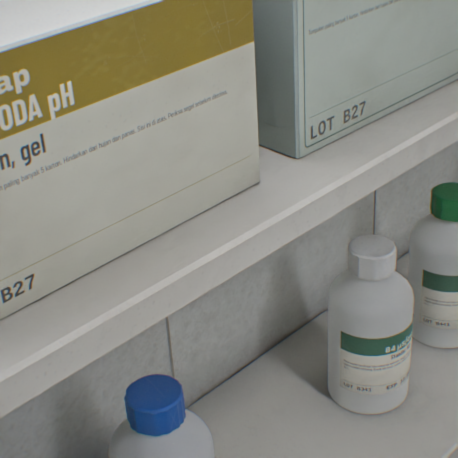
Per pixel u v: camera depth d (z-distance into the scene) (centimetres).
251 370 71.1
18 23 31.2
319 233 73.7
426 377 69.2
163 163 36.1
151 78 34.1
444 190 68.2
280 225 38.5
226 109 37.8
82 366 32.4
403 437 63.6
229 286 67.1
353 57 43.4
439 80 49.7
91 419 60.7
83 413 59.9
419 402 66.7
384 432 64.1
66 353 31.6
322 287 76.8
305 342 73.9
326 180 41.0
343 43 42.4
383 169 43.2
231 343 69.7
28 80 30.0
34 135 31.0
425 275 69.3
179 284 34.9
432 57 48.4
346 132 45.0
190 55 35.2
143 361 62.7
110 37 32.0
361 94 44.9
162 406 48.4
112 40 32.1
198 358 67.3
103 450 62.7
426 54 47.9
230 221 38.1
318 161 42.8
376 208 79.1
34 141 31.0
